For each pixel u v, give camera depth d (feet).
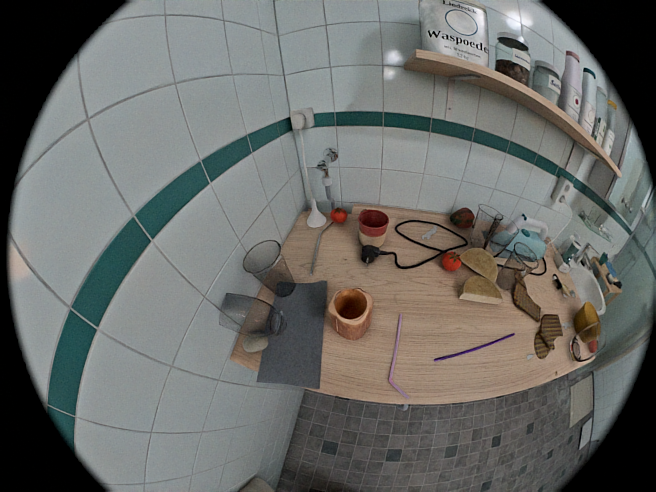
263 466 1.345
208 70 0.533
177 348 0.700
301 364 1.100
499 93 0.776
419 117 1.343
